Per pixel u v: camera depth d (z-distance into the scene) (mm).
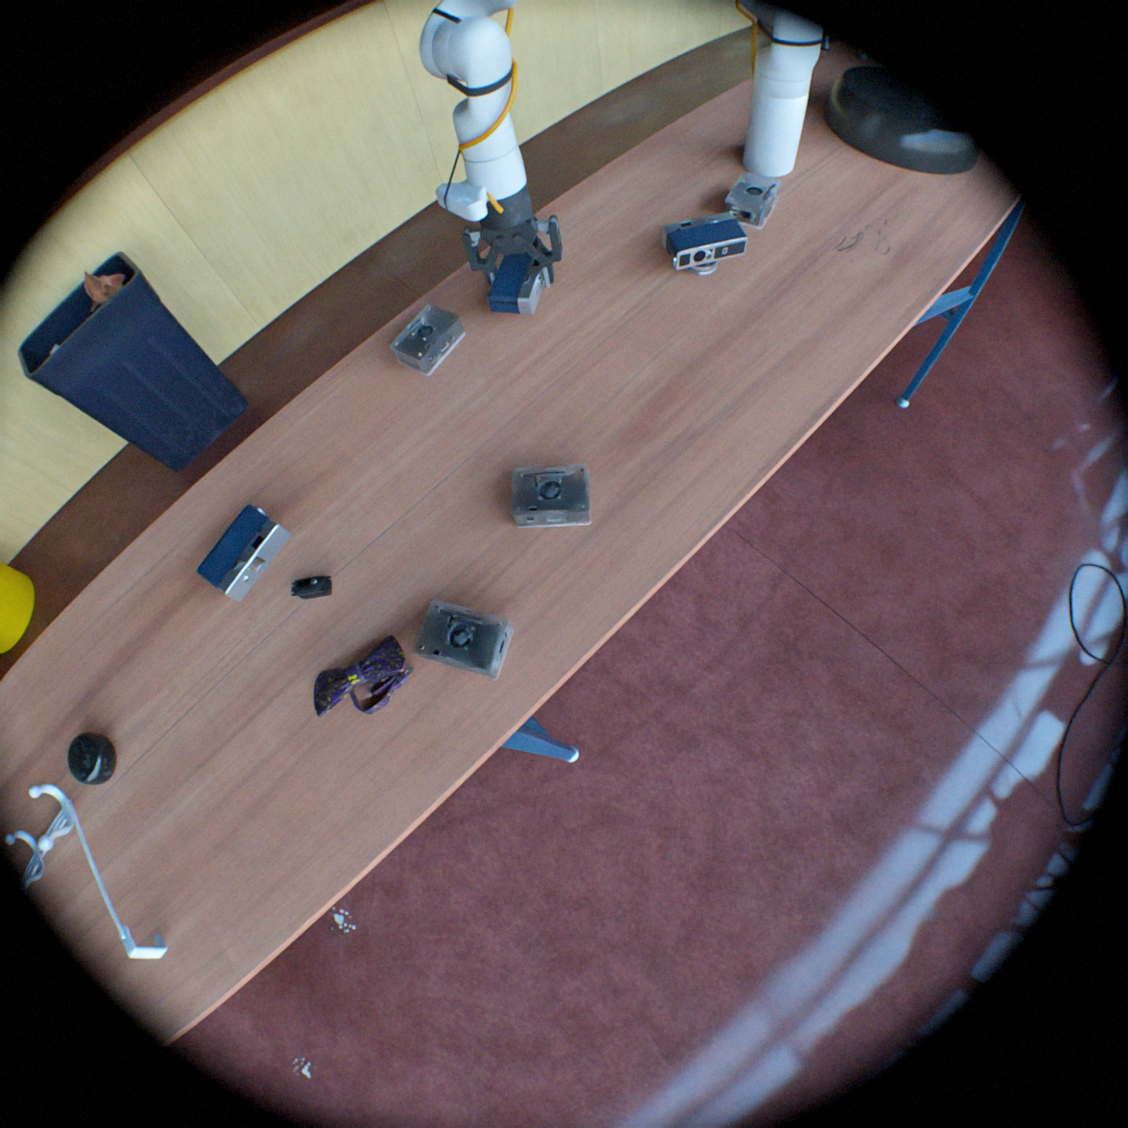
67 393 1658
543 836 1504
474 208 611
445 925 1451
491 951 1409
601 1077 1247
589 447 703
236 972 528
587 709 1616
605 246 840
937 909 1264
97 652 708
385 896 1502
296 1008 1409
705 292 773
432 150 2447
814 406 675
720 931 1344
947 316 1450
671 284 788
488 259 741
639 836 1466
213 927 549
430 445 744
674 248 746
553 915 1423
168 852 588
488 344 797
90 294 1625
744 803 1455
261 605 692
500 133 571
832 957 1272
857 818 1390
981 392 1798
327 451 769
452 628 604
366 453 756
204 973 530
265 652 666
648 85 2844
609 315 782
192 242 1999
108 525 2201
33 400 1913
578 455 701
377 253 2568
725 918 1354
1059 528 1574
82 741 611
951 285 1995
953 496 1676
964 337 1894
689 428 691
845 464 1778
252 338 2483
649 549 638
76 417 2103
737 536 1744
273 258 2294
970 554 1599
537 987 1358
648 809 1489
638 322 769
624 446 695
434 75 527
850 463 1776
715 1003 1278
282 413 812
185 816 602
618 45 2648
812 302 739
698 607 1678
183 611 708
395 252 2547
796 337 719
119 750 647
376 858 556
